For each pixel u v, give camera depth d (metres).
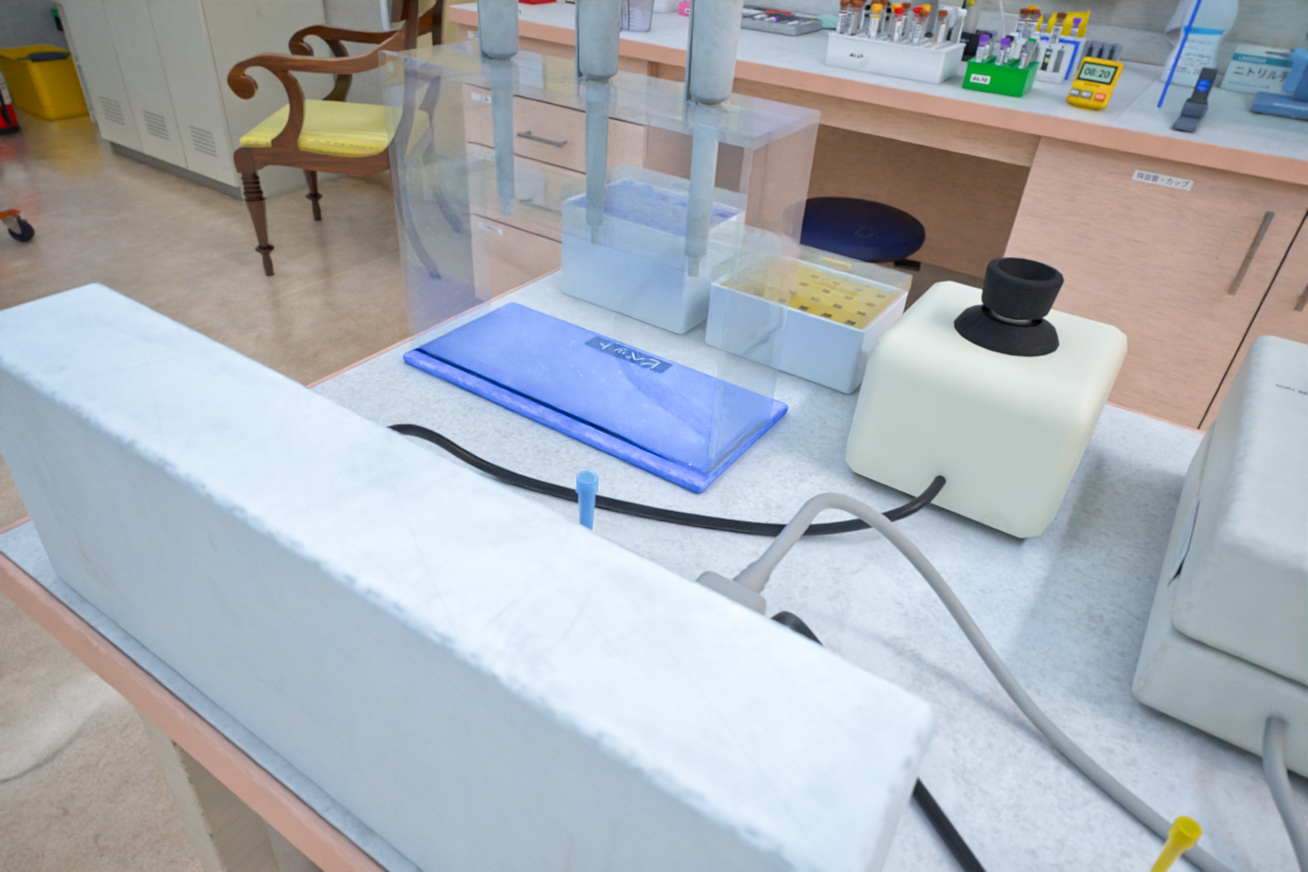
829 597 0.450
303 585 0.264
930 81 1.572
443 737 0.254
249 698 0.342
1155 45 1.843
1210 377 1.470
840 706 0.218
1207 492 0.419
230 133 3.091
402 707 0.262
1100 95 1.437
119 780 1.264
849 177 2.333
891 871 0.328
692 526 0.491
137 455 0.294
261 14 3.033
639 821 0.211
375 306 2.586
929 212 2.253
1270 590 0.338
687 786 0.197
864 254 1.902
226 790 0.573
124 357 0.341
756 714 0.214
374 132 2.577
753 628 0.238
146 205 3.162
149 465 0.292
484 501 0.278
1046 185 1.482
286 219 3.127
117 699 1.380
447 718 0.247
